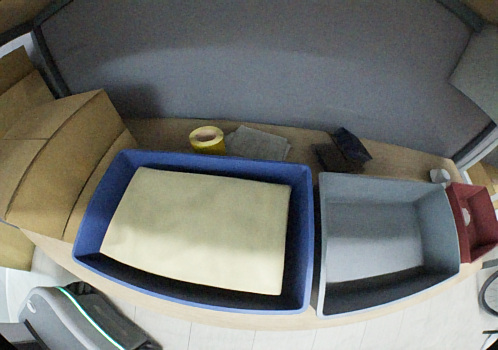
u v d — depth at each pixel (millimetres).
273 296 241
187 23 294
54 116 210
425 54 241
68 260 249
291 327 218
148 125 583
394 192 360
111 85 478
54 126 187
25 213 117
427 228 321
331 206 408
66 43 251
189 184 323
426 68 279
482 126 334
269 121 614
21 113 277
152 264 220
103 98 275
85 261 188
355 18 230
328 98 485
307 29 294
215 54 390
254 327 220
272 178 379
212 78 467
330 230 367
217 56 396
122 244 234
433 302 263
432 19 128
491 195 367
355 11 211
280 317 237
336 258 323
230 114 603
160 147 513
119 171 335
